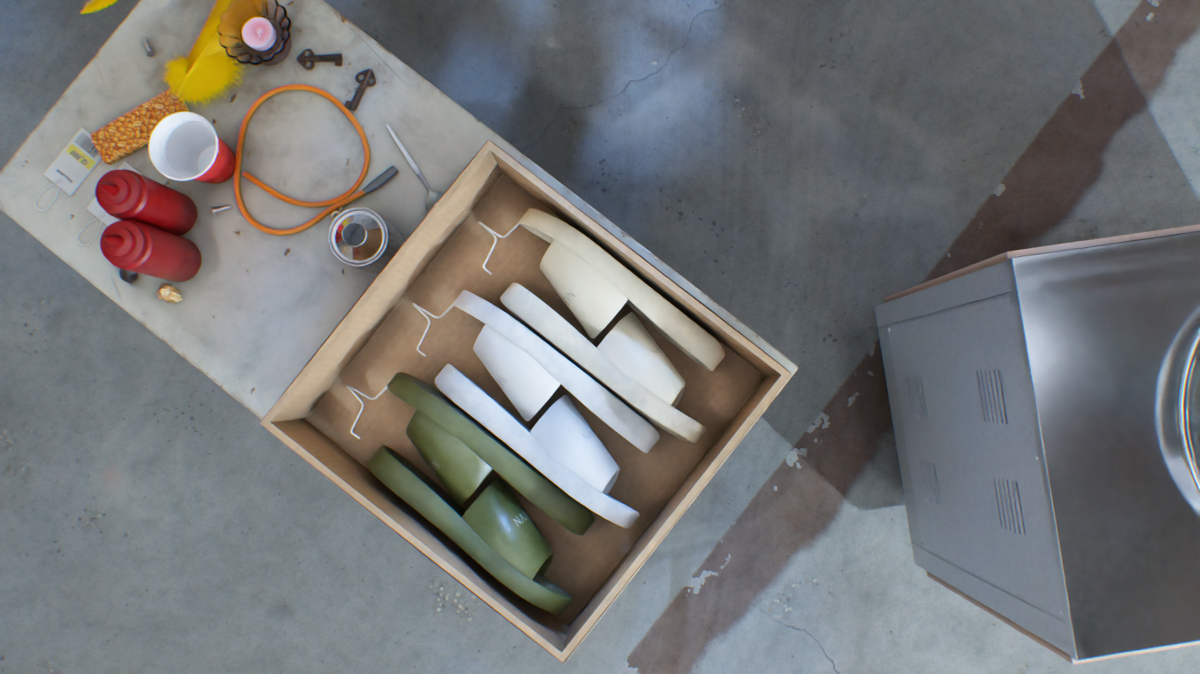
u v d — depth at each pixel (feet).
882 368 7.151
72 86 4.723
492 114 7.236
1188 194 7.205
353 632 7.070
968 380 5.192
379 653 7.063
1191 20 7.263
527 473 4.338
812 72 7.247
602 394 4.358
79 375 7.154
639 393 4.276
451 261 4.656
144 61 4.727
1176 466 4.342
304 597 7.082
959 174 7.213
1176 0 7.270
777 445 7.127
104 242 4.101
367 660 7.061
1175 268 4.381
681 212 7.202
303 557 7.094
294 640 7.068
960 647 7.061
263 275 4.681
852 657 7.059
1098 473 4.341
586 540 4.598
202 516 7.108
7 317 7.173
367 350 4.638
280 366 4.662
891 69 7.248
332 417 4.624
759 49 7.255
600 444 4.370
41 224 4.693
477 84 7.246
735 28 7.263
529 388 4.333
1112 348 4.366
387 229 4.359
